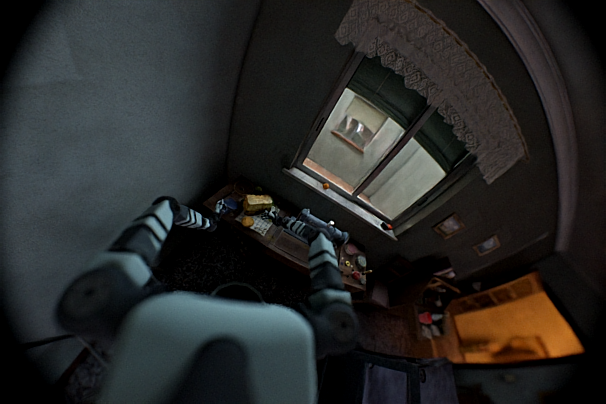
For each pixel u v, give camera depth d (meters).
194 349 0.073
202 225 0.476
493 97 0.264
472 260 0.917
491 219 0.614
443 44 0.273
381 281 1.296
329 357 0.735
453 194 0.672
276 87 0.646
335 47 0.446
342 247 1.030
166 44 0.214
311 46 0.467
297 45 0.475
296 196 1.119
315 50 0.476
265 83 0.642
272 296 1.116
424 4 0.198
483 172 0.467
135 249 0.130
